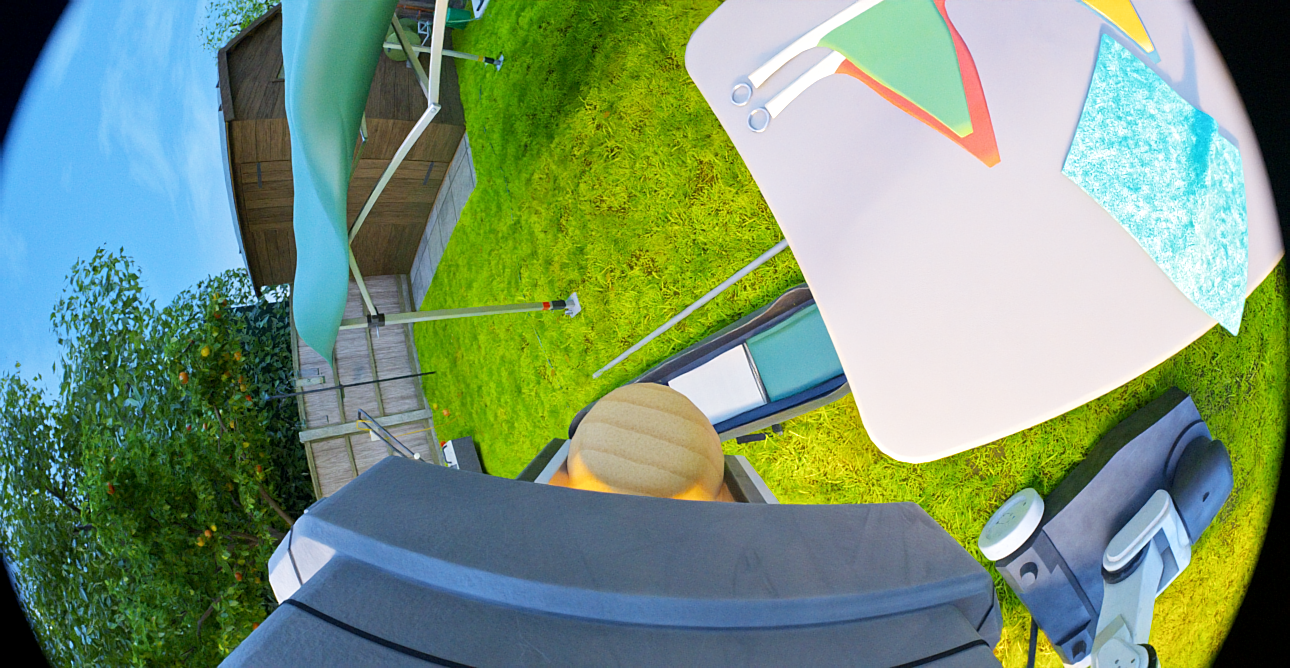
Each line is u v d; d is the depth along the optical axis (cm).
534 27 201.1
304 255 105.0
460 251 313.2
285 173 232.2
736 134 44.0
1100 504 41.9
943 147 27.4
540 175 208.7
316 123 51.6
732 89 42.7
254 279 318.3
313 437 342.4
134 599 90.8
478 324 289.8
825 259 38.8
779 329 116.8
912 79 27.6
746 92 41.8
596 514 5.2
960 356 29.6
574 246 192.8
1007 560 58.3
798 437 120.9
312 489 358.2
